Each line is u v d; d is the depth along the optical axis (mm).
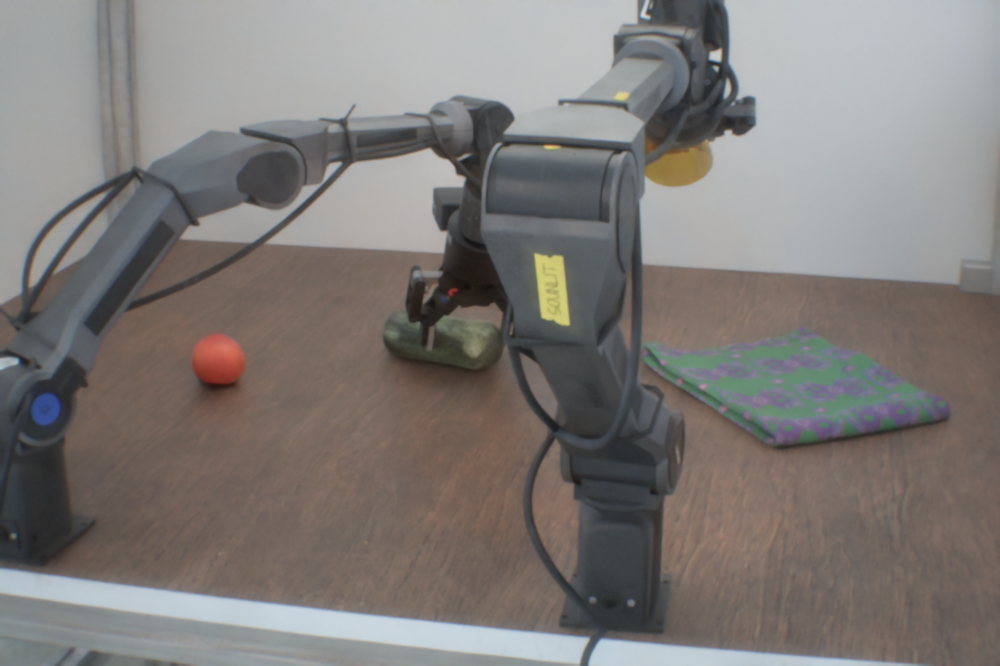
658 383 1700
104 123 2225
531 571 1267
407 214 2213
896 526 1344
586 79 2105
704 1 1229
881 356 1788
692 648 1147
